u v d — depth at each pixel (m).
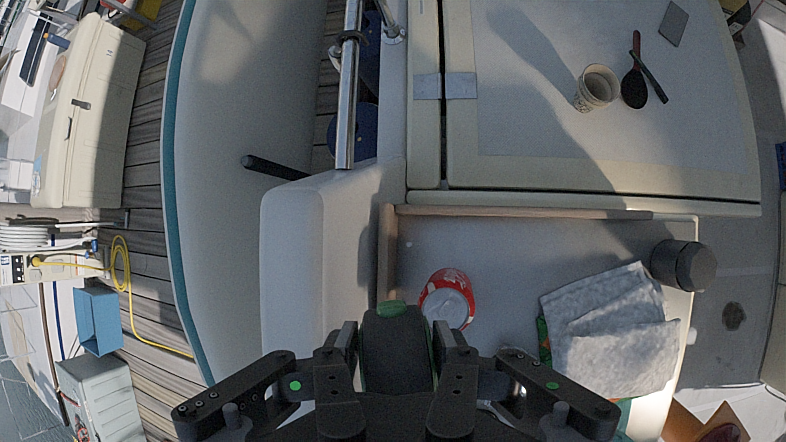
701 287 0.273
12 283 1.029
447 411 0.072
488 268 0.421
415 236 0.444
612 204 0.554
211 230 0.723
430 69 0.642
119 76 1.561
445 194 0.634
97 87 1.408
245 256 0.858
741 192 0.463
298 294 0.265
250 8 0.768
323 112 1.410
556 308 0.378
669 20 0.495
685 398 0.984
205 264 0.709
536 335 0.403
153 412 1.708
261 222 0.276
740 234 0.940
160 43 1.729
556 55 0.579
